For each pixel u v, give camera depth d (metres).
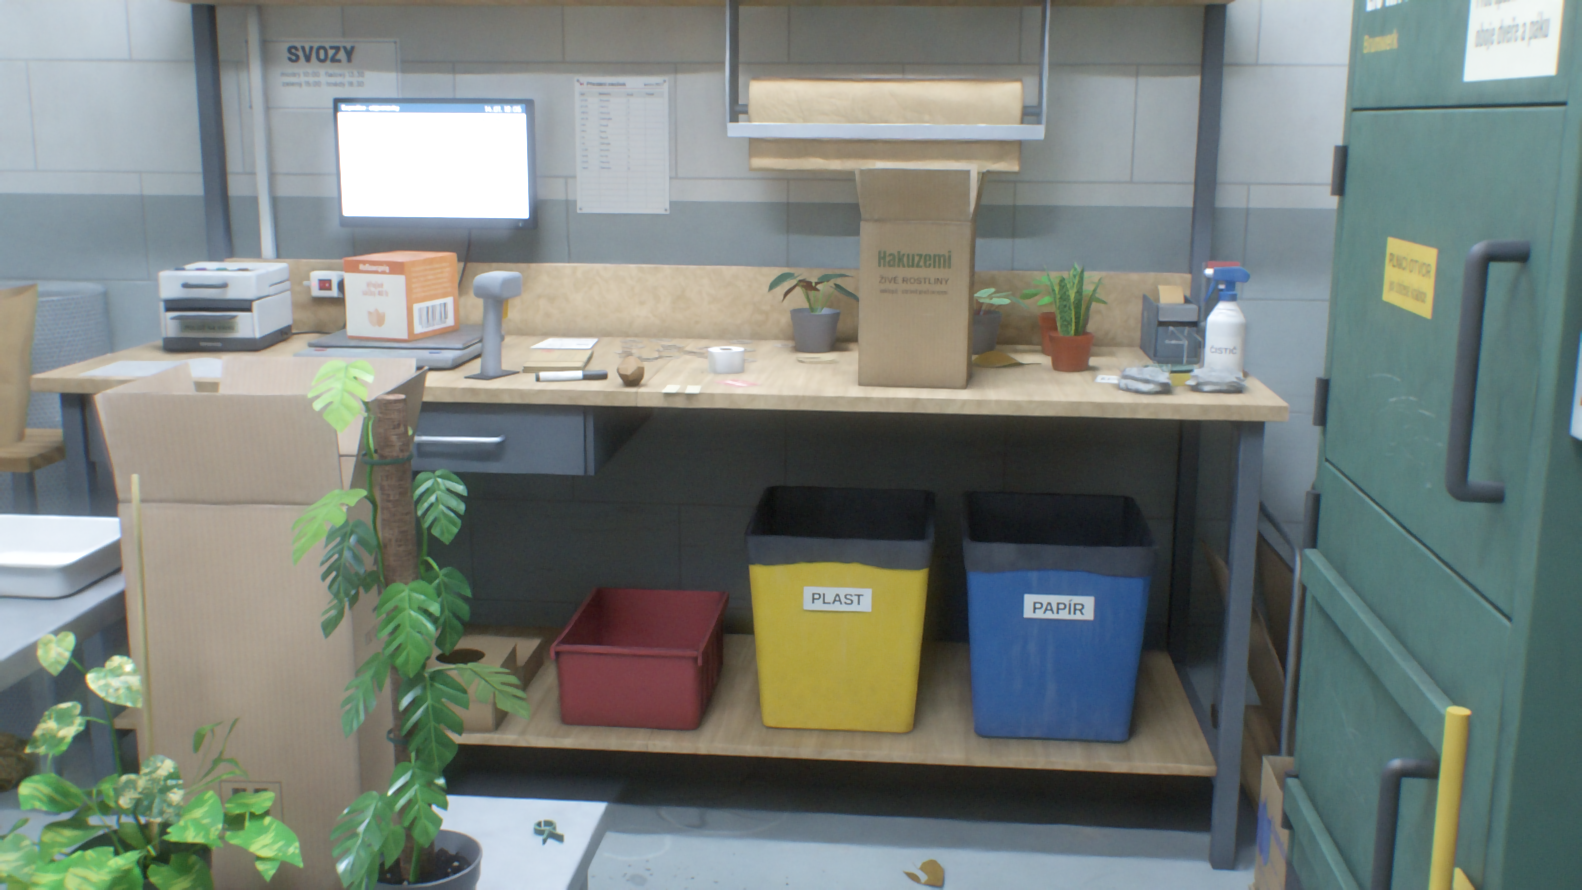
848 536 3.365
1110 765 2.932
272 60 3.496
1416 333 1.843
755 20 3.388
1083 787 3.295
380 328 3.104
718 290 3.450
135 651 1.704
